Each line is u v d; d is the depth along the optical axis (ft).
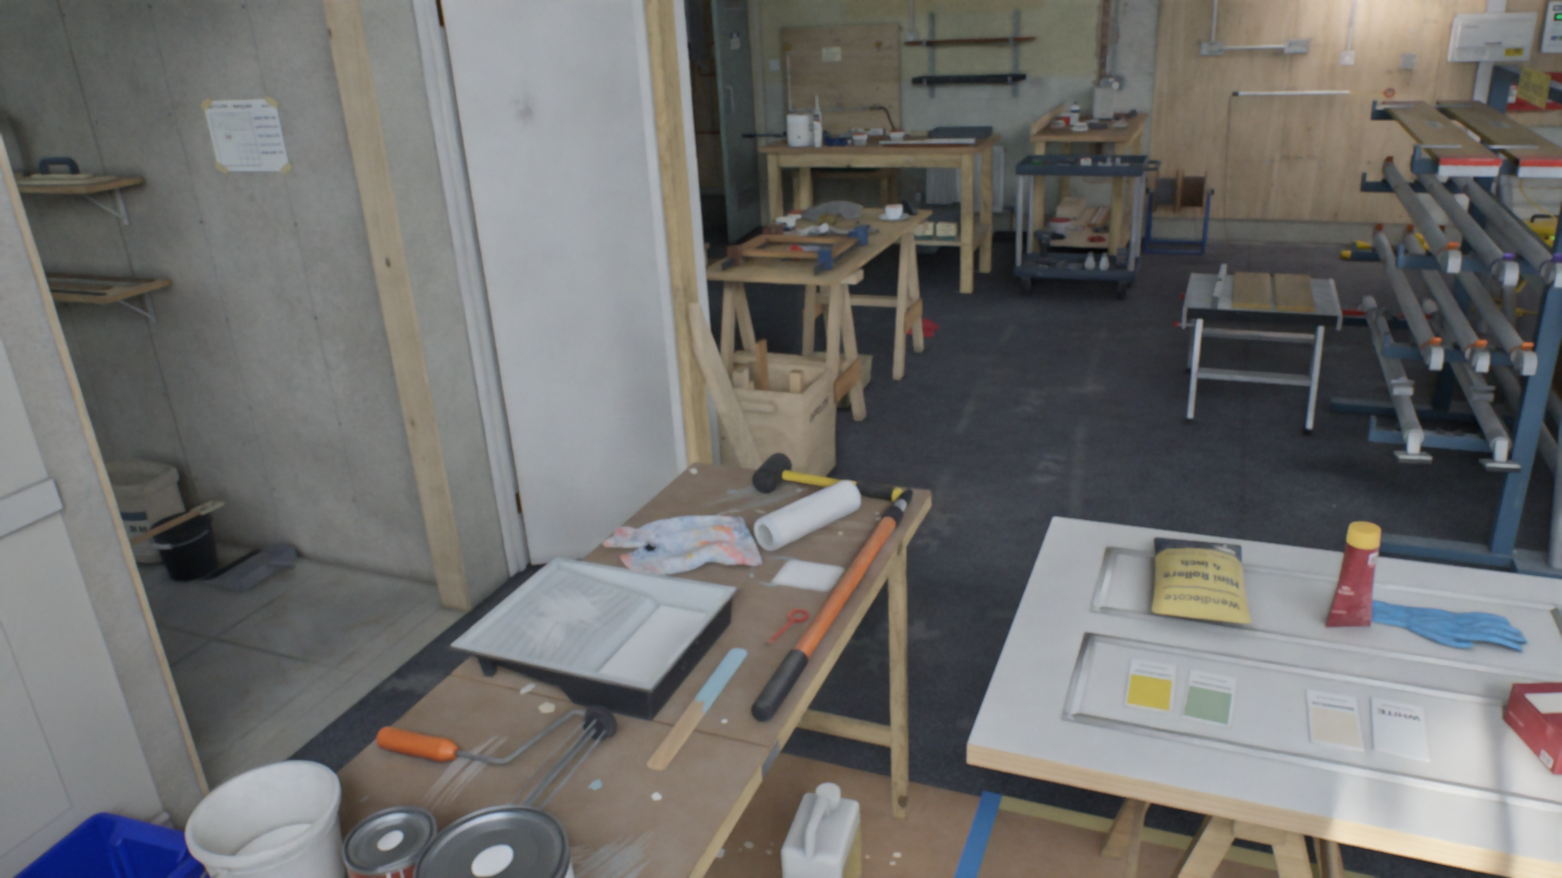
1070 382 16.758
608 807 4.616
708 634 5.640
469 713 5.291
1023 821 8.009
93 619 7.371
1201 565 6.130
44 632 7.056
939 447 14.656
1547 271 9.199
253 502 12.555
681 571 6.469
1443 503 12.349
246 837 4.316
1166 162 24.971
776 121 28.316
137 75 10.763
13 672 6.888
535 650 5.528
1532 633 5.652
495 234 10.716
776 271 14.238
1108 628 5.927
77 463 7.169
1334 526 11.984
